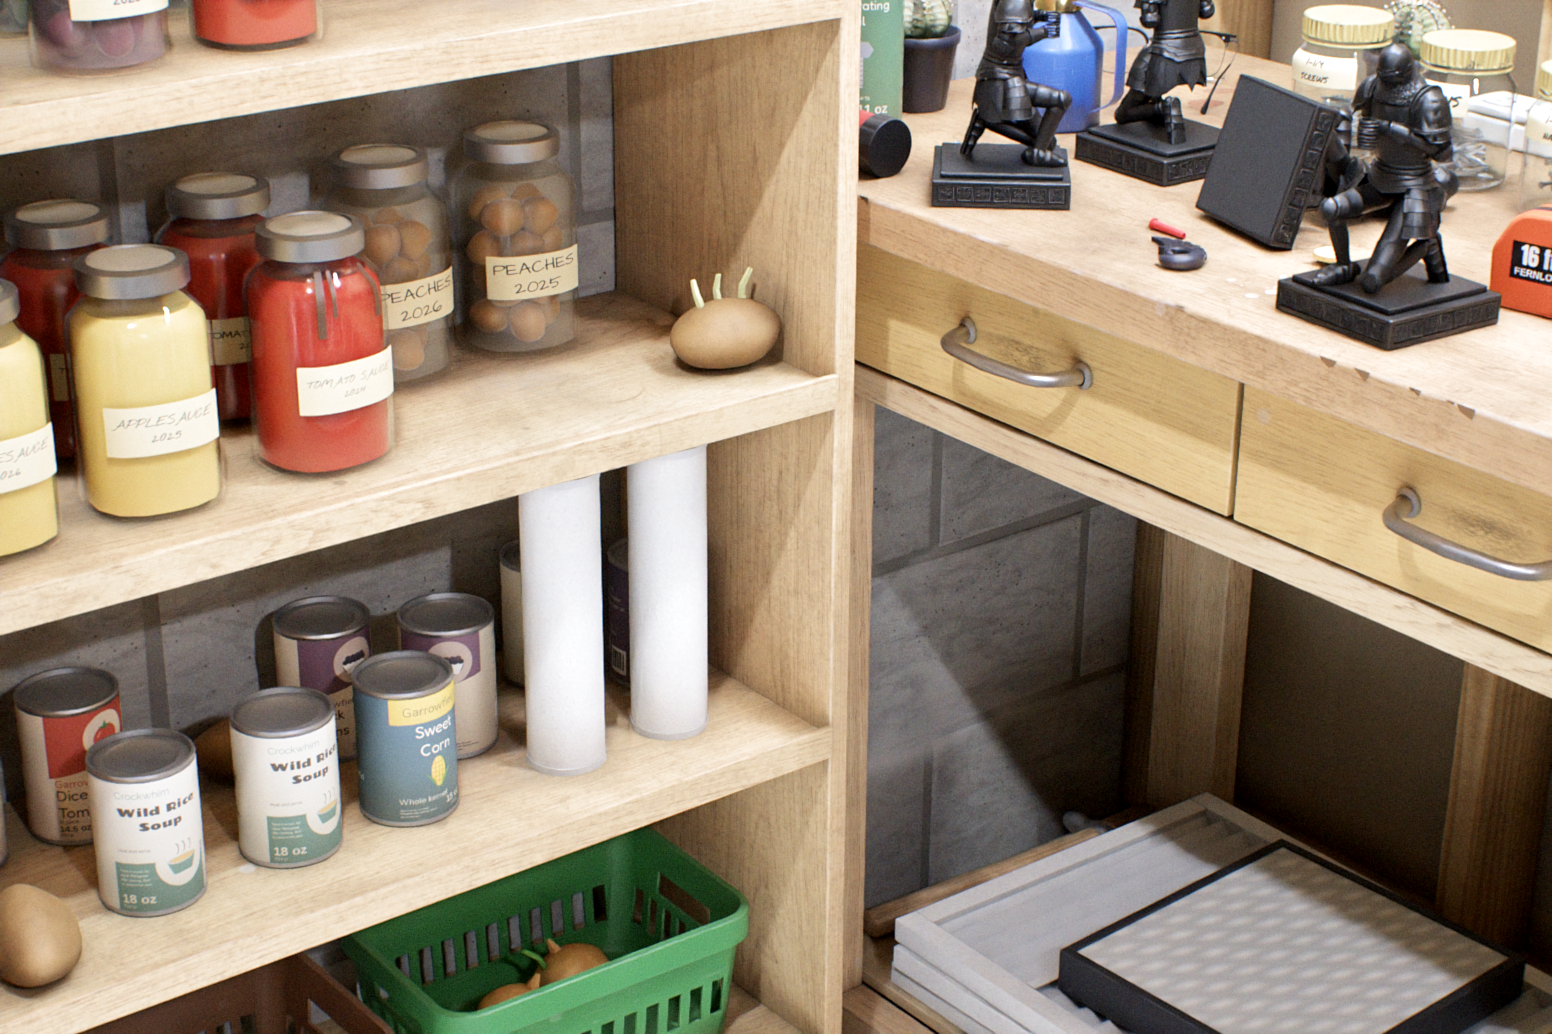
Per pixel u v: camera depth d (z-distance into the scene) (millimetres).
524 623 2020
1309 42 2088
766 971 2280
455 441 1884
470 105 2073
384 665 1983
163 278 1693
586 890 2335
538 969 2250
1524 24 2334
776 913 2245
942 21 2211
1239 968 2252
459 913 2259
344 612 2070
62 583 1642
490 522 2215
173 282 1701
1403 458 1716
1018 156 2016
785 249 2010
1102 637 2757
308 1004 2122
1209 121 2221
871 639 2542
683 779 2029
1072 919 2420
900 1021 2381
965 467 2549
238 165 1964
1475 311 1714
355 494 1791
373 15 1795
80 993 1751
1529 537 1649
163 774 1818
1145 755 2812
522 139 1995
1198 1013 2188
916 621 2573
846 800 2347
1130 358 1900
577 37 1750
